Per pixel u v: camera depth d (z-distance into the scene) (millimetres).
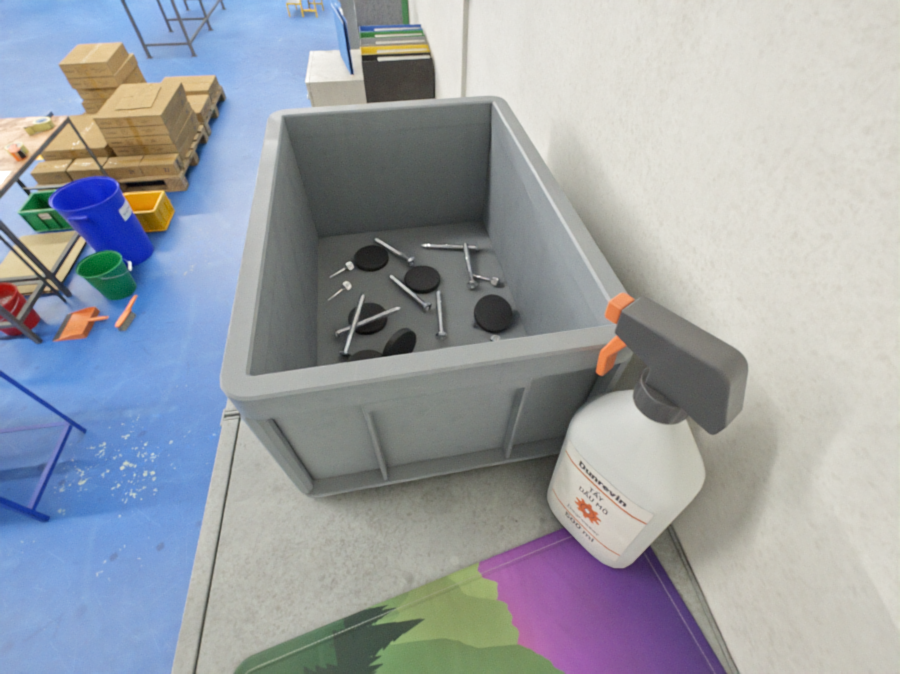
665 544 399
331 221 638
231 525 405
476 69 1014
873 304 214
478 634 352
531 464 447
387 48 1768
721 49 290
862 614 237
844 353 231
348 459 395
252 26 6907
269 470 440
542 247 444
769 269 272
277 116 511
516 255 537
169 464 2279
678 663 341
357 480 416
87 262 2948
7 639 1793
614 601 368
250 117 4862
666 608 365
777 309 269
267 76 5617
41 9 7349
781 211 259
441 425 377
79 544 2027
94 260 2980
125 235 3089
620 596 370
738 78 279
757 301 284
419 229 671
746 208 284
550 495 402
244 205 3779
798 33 237
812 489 259
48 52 6070
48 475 2124
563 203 403
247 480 433
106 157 3842
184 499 2165
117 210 2973
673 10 332
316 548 394
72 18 7057
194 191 3908
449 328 543
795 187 248
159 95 3887
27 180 3990
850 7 209
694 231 336
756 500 304
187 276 3197
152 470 2257
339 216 634
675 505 276
